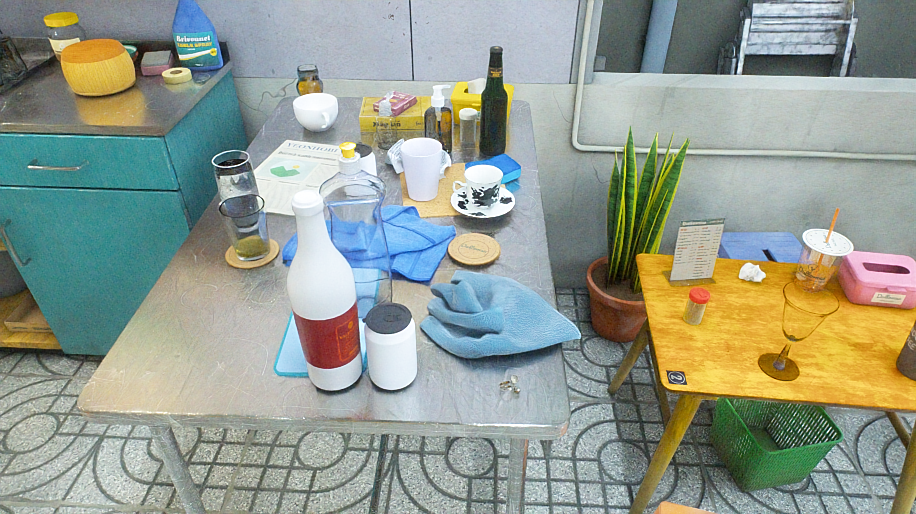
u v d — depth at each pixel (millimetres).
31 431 1665
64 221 1506
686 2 2392
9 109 1416
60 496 1510
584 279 2118
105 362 864
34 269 1608
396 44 1660
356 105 1583
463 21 1614
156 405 803
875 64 2494
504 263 1047
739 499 1503
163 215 1478
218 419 793
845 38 2358
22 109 1416
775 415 1628
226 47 1660
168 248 1539
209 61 1599
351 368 805
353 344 786
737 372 1168
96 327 1729
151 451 1614
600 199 1919
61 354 1894
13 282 1966
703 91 1691
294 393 819
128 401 808
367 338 774
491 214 1146
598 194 1909
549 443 1633
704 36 2466
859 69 2510
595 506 1488
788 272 1414
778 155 1780
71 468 1573
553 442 1636
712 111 1725
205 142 1564
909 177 1813
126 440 1641
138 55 1688
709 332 1256
